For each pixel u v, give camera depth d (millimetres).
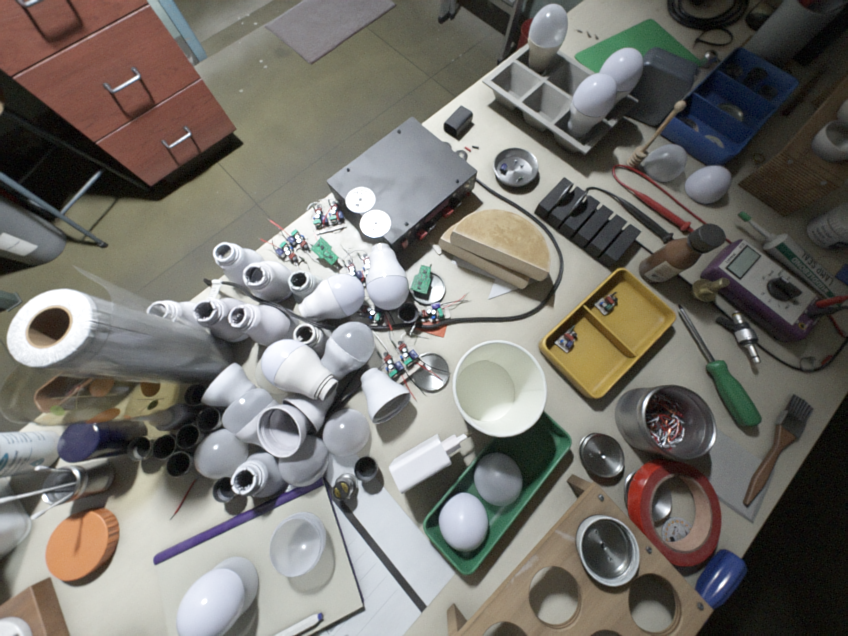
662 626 354
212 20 1692
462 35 1668
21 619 337
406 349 422
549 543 321
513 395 414
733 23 620
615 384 427
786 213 494
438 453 344
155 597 359
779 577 1007
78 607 356
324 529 347
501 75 537
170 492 389
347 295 400
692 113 549
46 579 359
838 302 402
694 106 540
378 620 354
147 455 377
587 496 333
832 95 477
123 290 1266
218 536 367
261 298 430
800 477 1087
